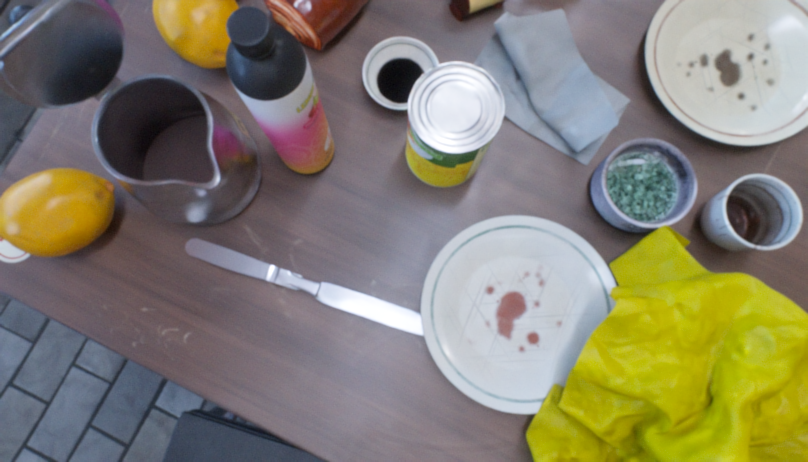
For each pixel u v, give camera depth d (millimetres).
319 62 523
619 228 484
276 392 472
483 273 486
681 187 478
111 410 1193
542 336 477
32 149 508
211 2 460
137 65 522
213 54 476
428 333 462
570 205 501
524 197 502
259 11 302
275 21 508
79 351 1216
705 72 518
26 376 1205
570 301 482
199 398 1198
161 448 1181
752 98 514
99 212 452
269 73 324
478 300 482
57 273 489
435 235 496
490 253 484
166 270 490
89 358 1210
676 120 515
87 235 452
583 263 475
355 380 474
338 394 472
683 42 524
